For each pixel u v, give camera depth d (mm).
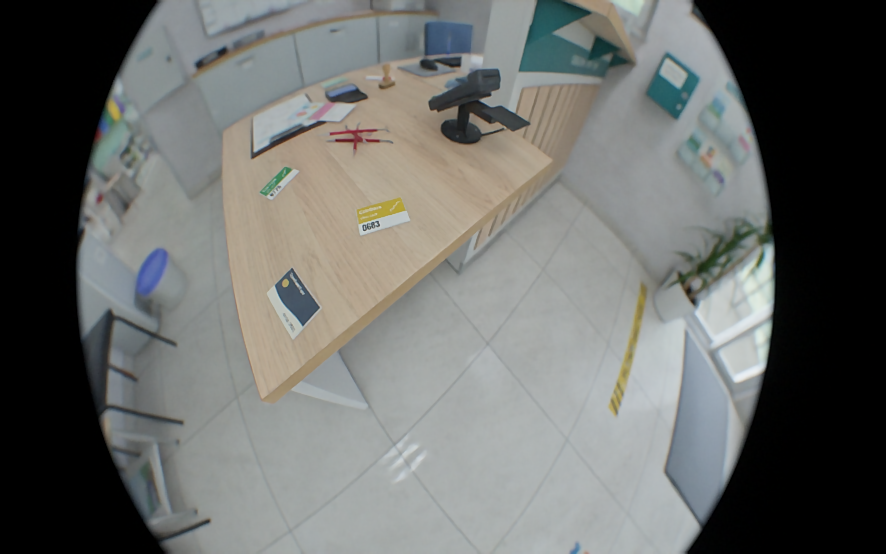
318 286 277
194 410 677
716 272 782
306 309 258
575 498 647
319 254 301
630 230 1352
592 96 1018
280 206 347
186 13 591
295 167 405
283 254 297
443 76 757
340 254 304
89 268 344
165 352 766
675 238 1029
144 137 1705
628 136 1072
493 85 375
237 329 923
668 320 1058
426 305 1086
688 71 493
